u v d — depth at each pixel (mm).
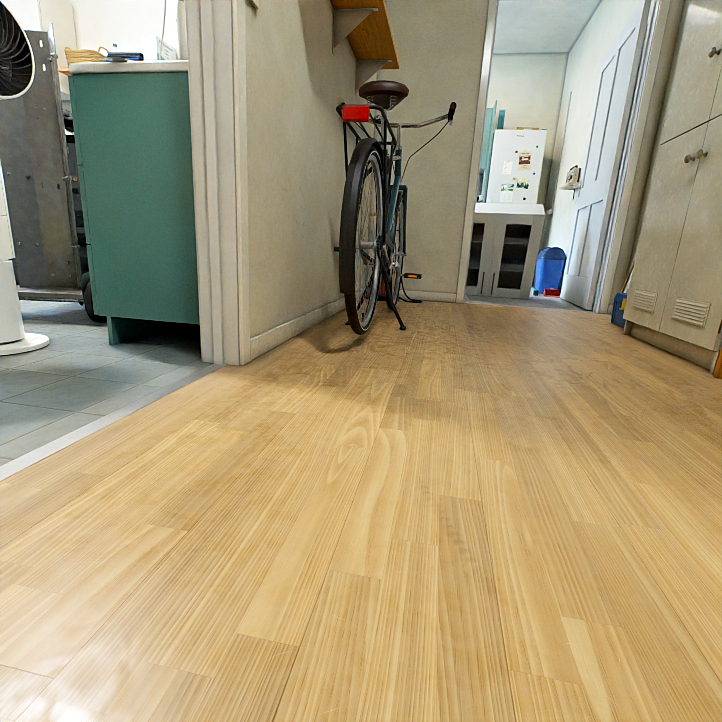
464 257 3210
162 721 336
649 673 398
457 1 2836
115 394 1021
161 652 392
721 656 419
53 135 1797
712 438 954
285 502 631
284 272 1619
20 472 671
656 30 2669
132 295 1417
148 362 1295
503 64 5508
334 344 1671
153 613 432
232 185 1180
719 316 1489
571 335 2159
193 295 1377
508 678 386
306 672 381
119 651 391
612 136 3150
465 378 1310
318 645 408
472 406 1072
